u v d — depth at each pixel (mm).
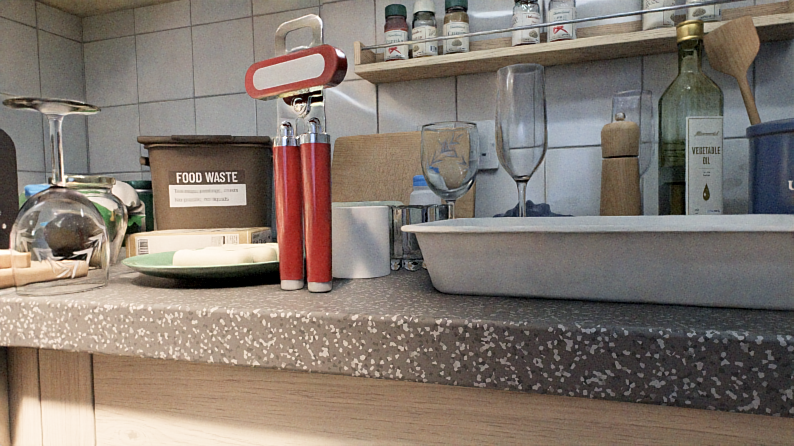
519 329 273
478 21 873
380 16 928
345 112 959
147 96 1104
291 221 388
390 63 834
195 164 807
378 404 342
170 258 527
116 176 1142
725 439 279
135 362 406
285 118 395
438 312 301
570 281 322
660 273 301
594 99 821
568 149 838
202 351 339
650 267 302
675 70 784
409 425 336
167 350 348
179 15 1068
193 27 1059
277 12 998
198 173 809
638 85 801
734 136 764
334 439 354
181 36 1069
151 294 391
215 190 815
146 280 469
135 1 1069
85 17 1147
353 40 947
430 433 331
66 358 429
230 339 331
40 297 391
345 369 306
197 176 809
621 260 307
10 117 1005
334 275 456
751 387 240
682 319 271
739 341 241
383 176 883
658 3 729
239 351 330
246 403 375
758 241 278
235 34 1028
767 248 277
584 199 833
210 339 336
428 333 289
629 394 257
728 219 418
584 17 820
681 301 302
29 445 448
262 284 427
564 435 305
